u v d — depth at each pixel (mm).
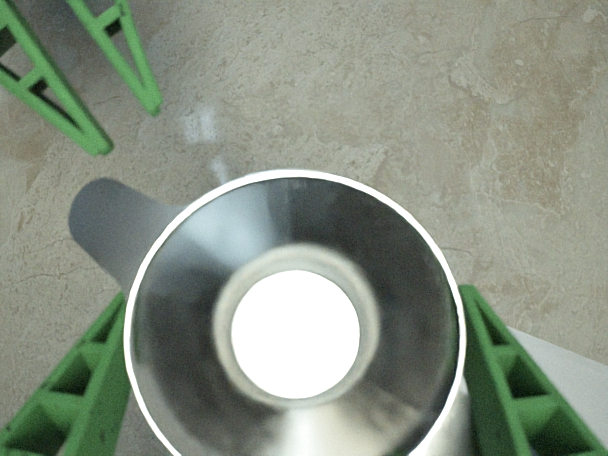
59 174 289
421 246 101
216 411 106
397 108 317
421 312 105
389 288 112
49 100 92
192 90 305
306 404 116
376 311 117
